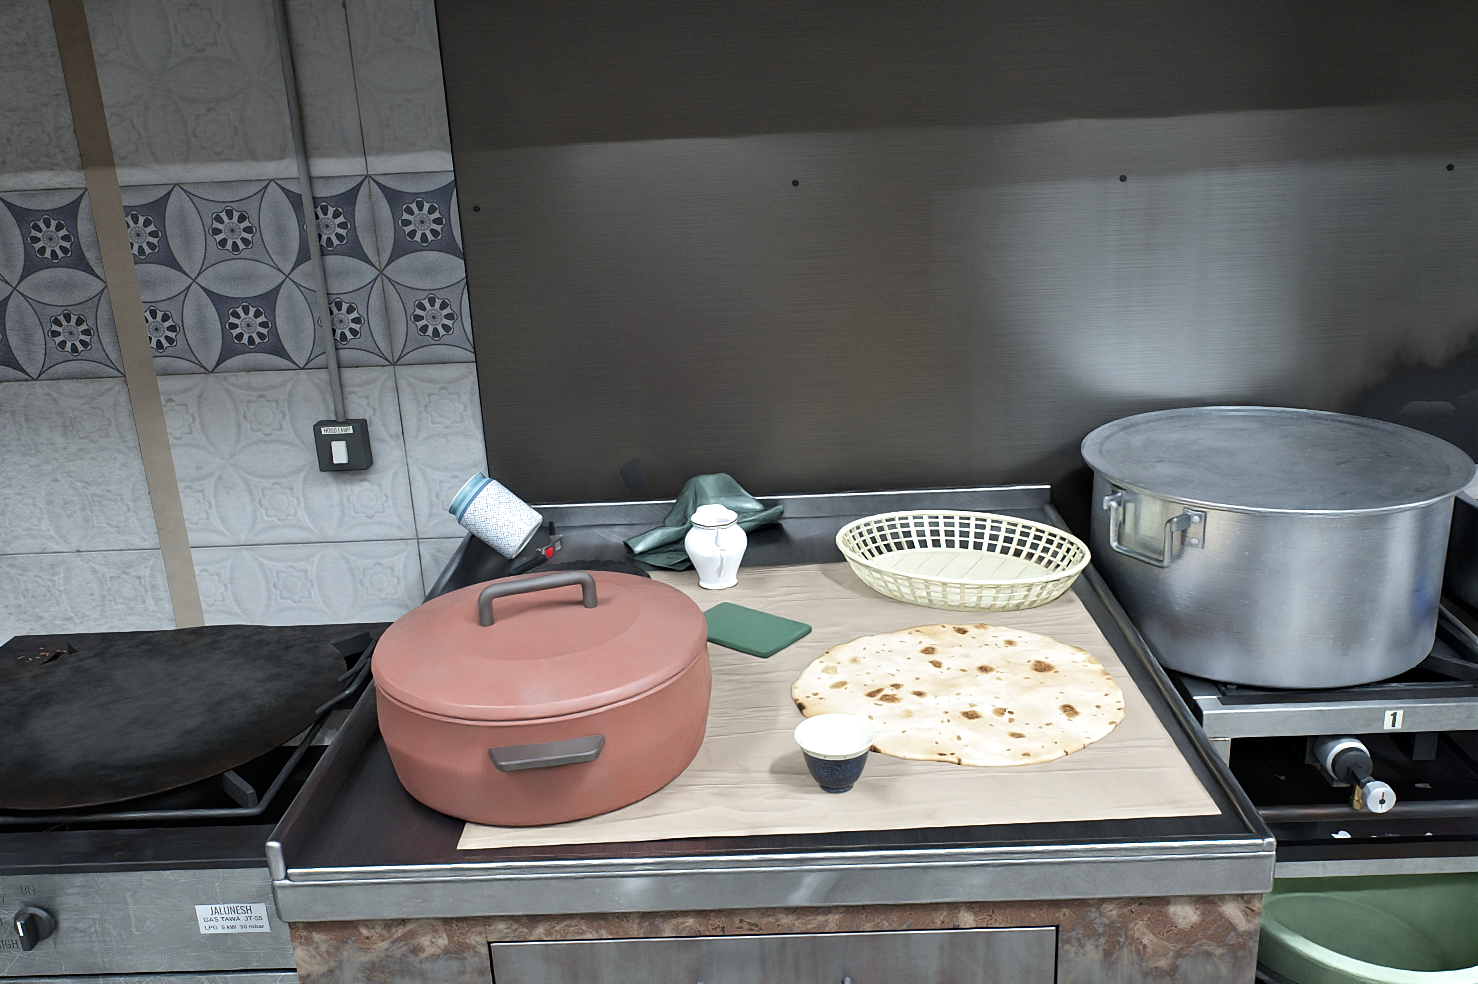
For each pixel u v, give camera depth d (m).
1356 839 1.688
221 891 1.522
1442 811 1.610
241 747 1.688
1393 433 1.860
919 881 1.171
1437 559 1.657
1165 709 1.413
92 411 2.093
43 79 1.930
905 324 2.023
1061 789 1.266
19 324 2.049
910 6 1.874
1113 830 1.196
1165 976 1.209
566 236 1.987
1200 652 1.681
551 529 2.028
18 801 1.582
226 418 2.093
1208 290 1.998
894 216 1.970
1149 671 1.490
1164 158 1.936
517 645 1.278
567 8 1.882
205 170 1.968
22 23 1.905
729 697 1.486
